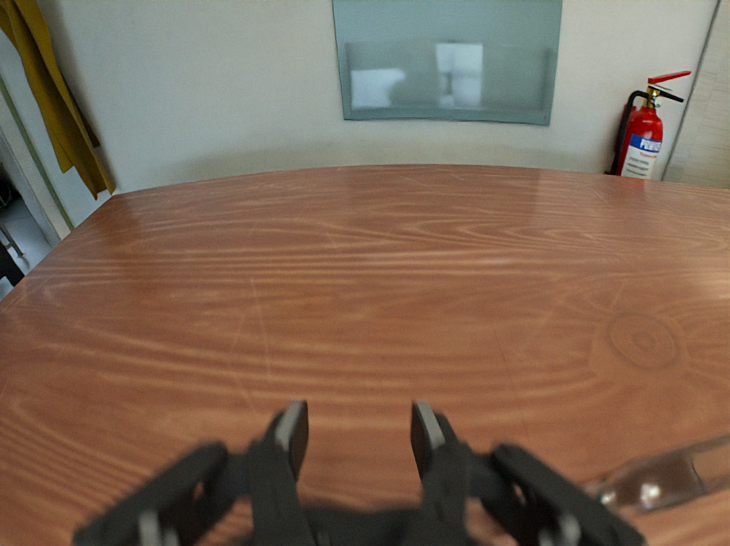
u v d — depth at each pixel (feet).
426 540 0.170
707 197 1.467
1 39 1.968
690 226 1.221
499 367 0.800
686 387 0.631
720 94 1.885
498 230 1.275
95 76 2.323
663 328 0.797
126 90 2.438
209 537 0.511
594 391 0.694
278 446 0.330
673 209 1.357
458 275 1.088
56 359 0.887
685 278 0.949
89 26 1.998
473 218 1.355
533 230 1.262
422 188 1.594
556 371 0.762
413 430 0.448
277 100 2.513
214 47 2.208
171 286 1.163
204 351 0.913
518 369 0.787
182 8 1.972
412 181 1.663
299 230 1.379
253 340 0.939
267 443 0.326
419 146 2.674
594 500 0.202
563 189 1.542
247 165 2.934
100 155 2.910
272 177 1.863
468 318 0.941
